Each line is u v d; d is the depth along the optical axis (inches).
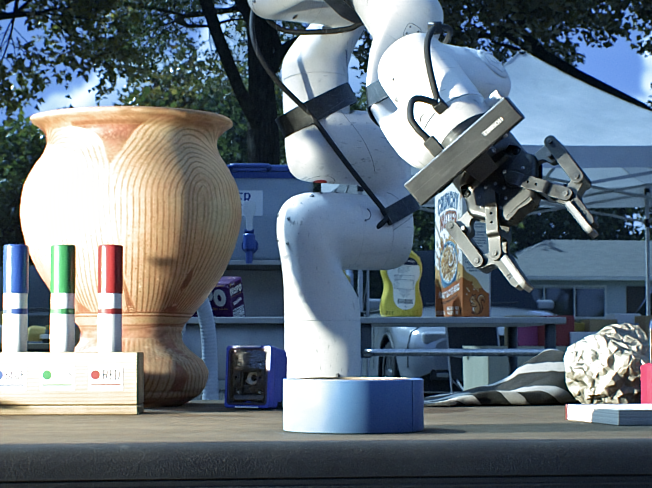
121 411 52.02
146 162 56.93
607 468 37.64
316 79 73.79
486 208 56.88
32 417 50.07
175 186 56.97
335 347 72.22
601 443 37.84
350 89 74.91
